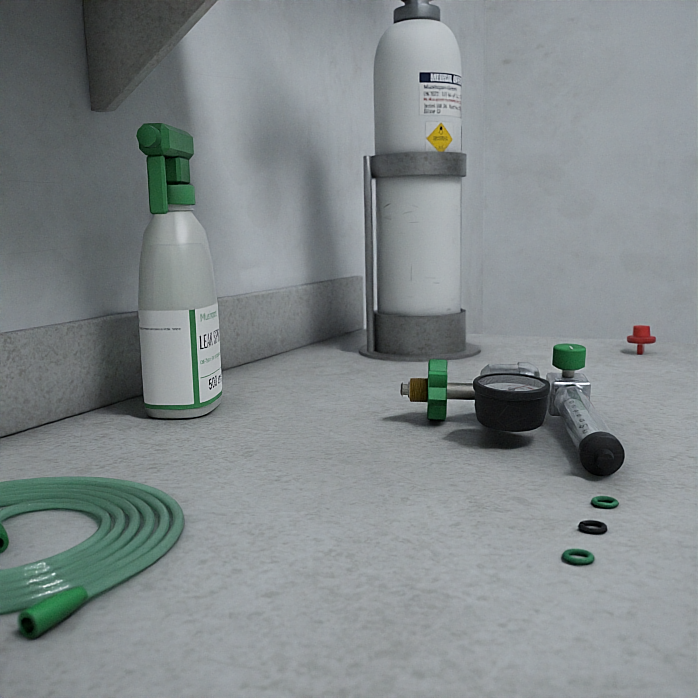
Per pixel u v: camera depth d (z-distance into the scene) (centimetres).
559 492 46.9
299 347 102.6
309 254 106.8
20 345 62.7
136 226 76.2
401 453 55.3
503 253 176.1
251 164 93.2
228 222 89.7
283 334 98.6
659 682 27.8
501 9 168.5
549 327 174.2
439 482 49.0
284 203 100.3
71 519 44.3
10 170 63.0
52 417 66.0
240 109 90.7
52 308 67.5
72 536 41.9
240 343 90.2
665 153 158.8
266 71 95.1
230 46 88.4
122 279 74.8
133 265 76.1
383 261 93.8
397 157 89.5
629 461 52.5
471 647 30.2
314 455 55.3
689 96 155.5
